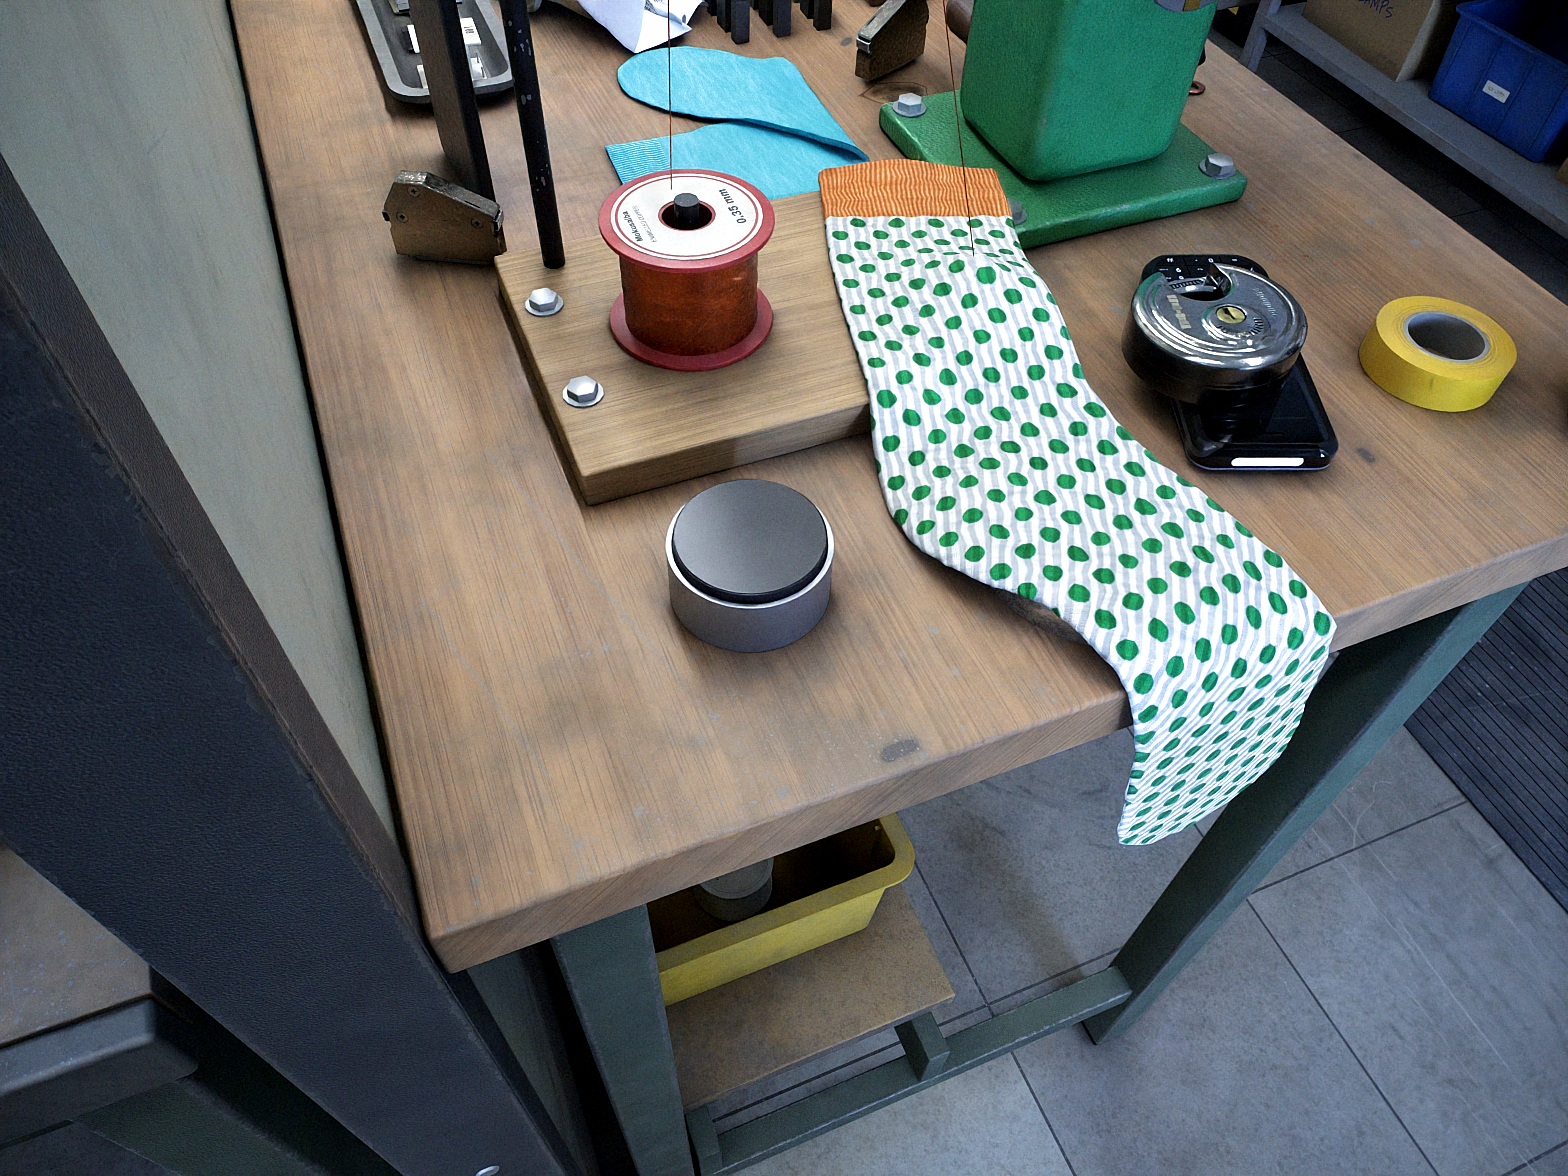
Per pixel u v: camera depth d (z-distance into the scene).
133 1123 0.403
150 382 0.210
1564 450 0.460
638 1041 0.553
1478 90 1.966
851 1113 0.934
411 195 0.493
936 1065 0.918
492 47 0.639
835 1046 0.884
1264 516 0.432
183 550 0.185
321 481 0.442
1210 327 0.436
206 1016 0.430
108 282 0.202
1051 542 0.398
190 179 0.337
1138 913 1.218
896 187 0.526
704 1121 0.863
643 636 0.388
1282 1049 1.130
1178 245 0.546
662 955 0.782
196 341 0.269
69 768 0.205
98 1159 1.041
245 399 0.316
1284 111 0.632
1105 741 1.355
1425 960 1.192
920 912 1.212
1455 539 0.427
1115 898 1.228
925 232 0.508
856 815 0.369
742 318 0.450
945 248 0.494
